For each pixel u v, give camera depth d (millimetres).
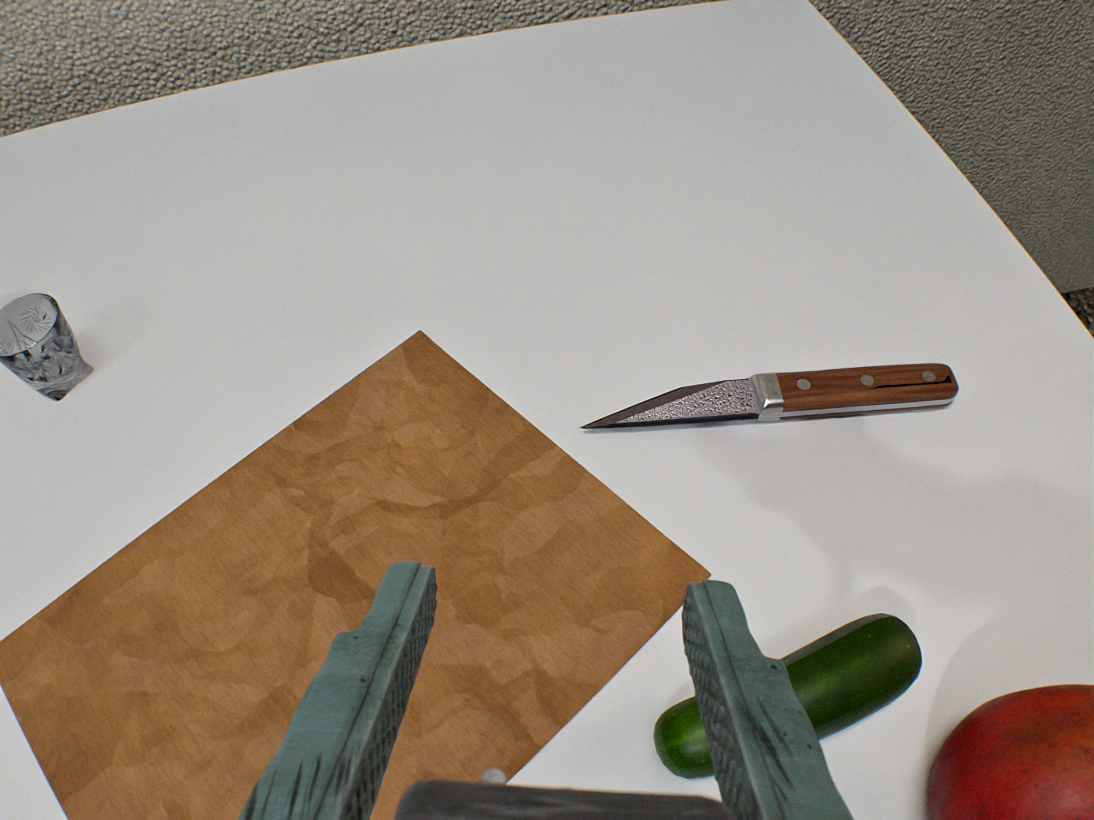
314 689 130
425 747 391
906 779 366
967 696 388
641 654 414
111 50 792
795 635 415
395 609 159
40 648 429
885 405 483
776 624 419
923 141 660
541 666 412
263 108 745
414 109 724
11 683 416
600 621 425
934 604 419
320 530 468
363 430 509
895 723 383
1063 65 1083
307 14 816
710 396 494
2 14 726
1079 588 416
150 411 530
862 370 488
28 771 389
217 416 524
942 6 965
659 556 446
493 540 458
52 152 733
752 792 113
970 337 528
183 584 451
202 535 469
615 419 490
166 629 434
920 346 525
